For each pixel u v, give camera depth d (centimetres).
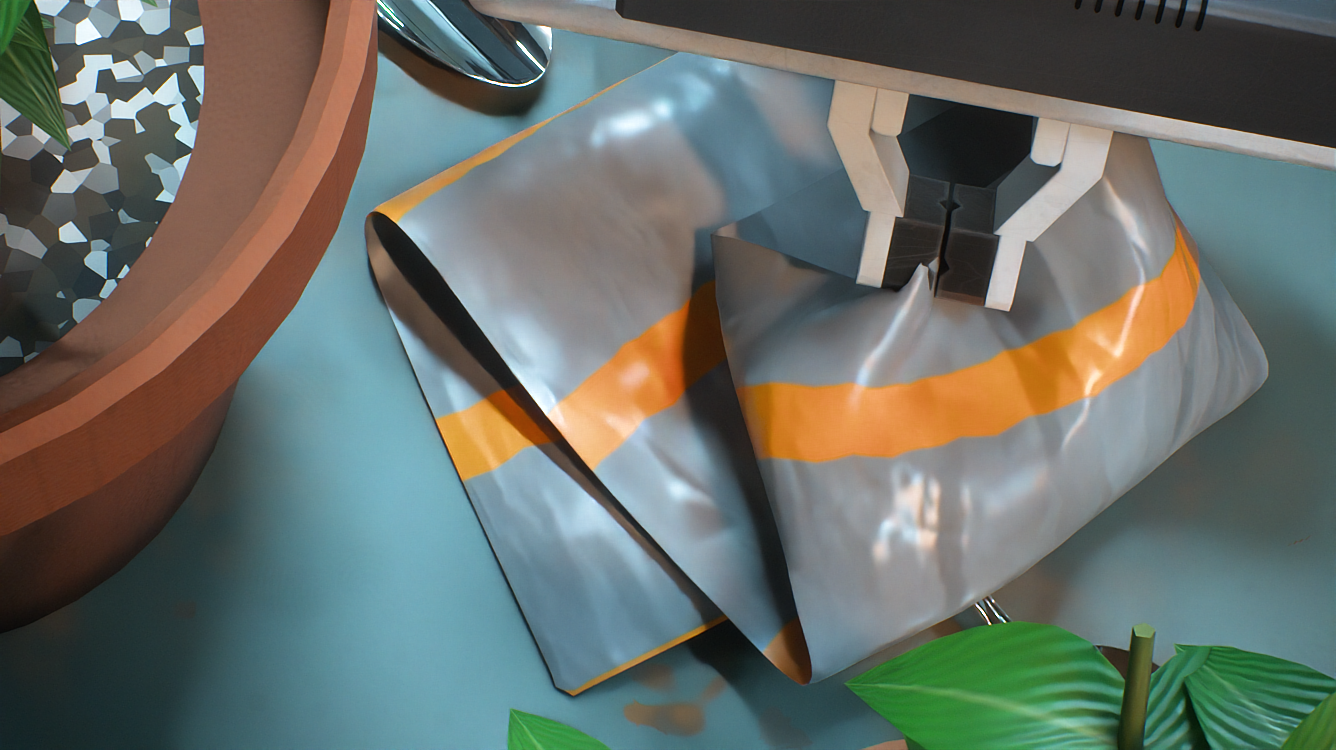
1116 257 59.6
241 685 61.5
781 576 61.5
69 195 52.0
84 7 53.4
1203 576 63.9
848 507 59.1
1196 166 67.5
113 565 60.9
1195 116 48.8
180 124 52.8
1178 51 47.9
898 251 58.9
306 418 63.8
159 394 47.5
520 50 66.6
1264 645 63.4
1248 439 65.1
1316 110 48.3
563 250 63.1
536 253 63.0
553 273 63.0
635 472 62.2
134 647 61.7
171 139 52.7
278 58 52.4
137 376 46.7
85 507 53.7
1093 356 59.6
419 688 61.8
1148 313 59.8
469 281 62.7
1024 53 48.5
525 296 62.8
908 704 37.9
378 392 64.2
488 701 61.8
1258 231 67.0
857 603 59.4
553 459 63.1
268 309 49.1
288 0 52.6
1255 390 64.6
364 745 61.3
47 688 61.2
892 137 59.4
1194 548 64.1
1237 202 67.2
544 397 62.5
